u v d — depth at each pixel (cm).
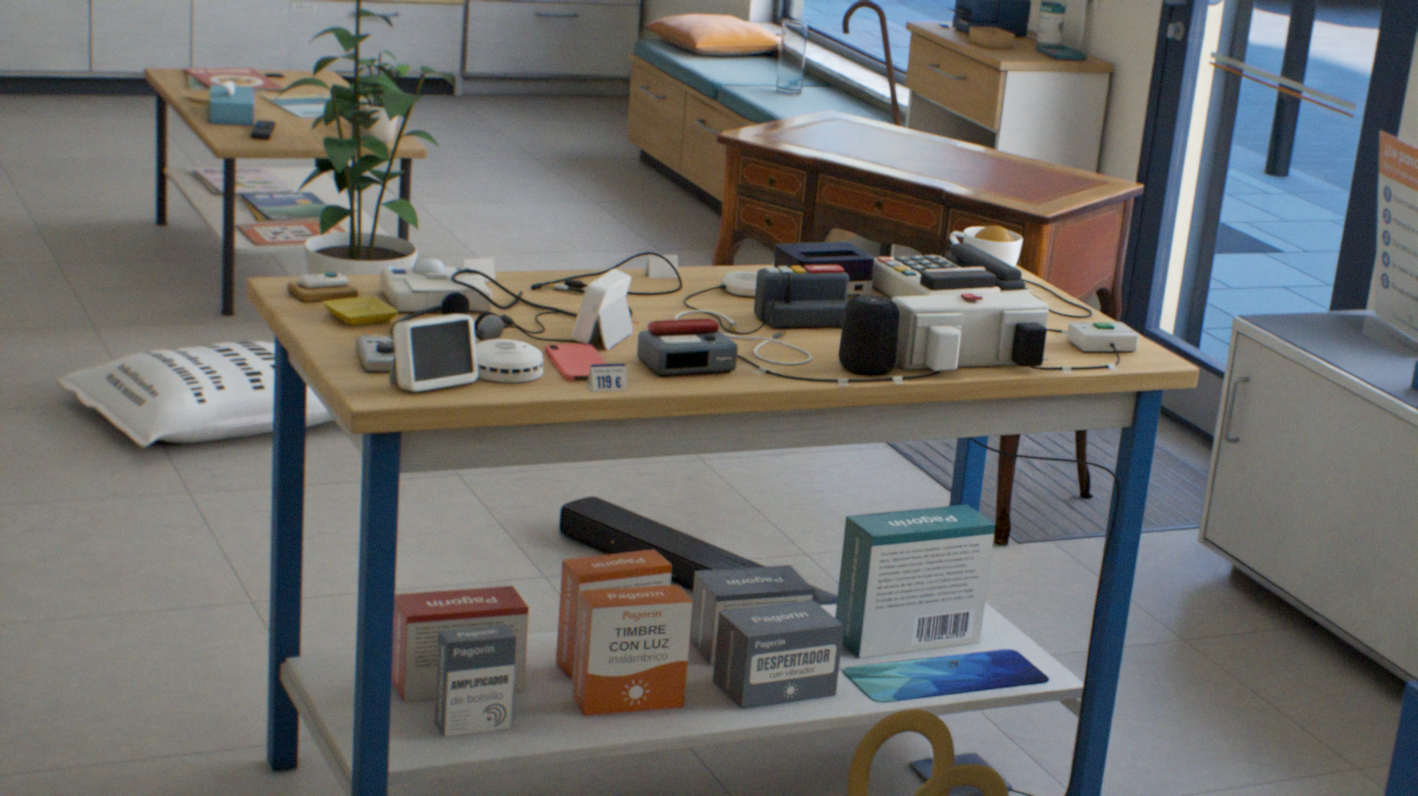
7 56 828.7
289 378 375.6
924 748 434.3
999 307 371.0
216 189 679.9
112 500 501.8
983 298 373.9
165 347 599.7
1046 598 508.5
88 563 470.1
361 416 322.6
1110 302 550.5
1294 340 499.0
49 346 590.4
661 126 818.8
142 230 697.2
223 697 422.3
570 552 503.0
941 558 415.6
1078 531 548.0
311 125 645.6
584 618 379.0
